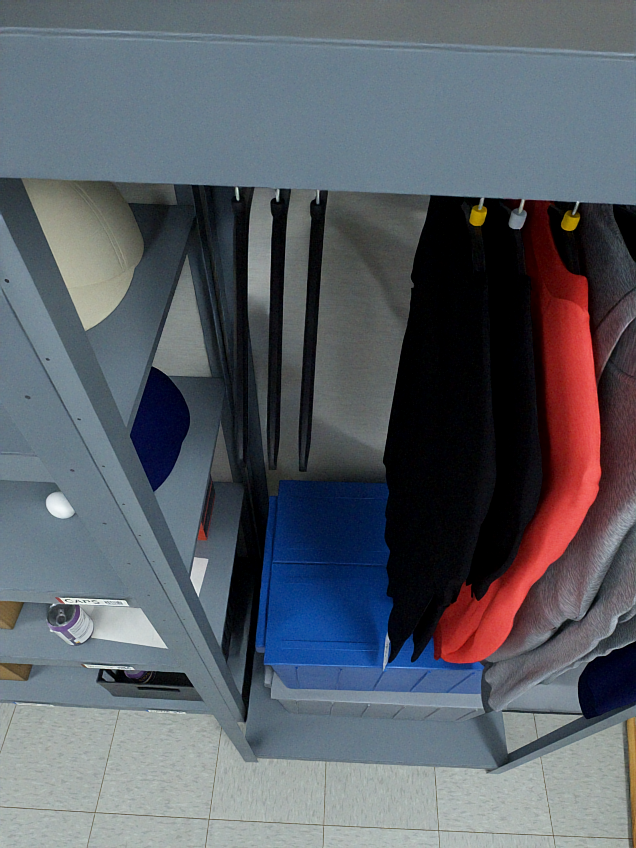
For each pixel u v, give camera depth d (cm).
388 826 148.4
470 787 154.3
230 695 135.6
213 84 18.6
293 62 18.0
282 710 154.2
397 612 85.6
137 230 74.7
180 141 20.2
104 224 67.5
